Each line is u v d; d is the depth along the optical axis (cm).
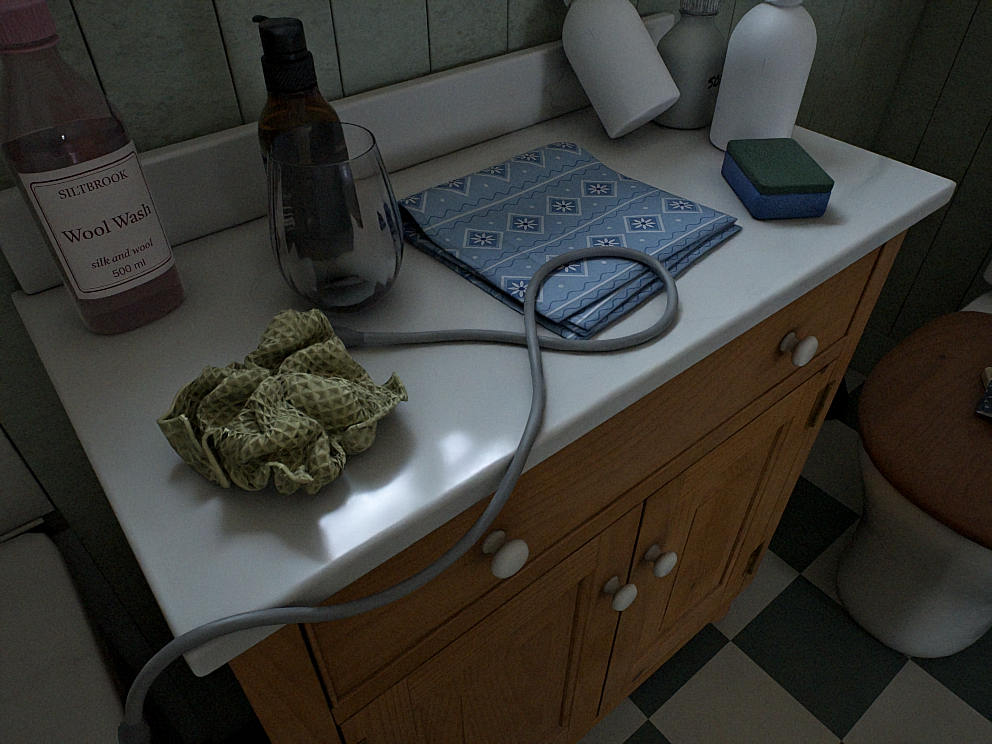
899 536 93.9
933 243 140.1
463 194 59.3
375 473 39.7
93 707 53.6
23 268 51.5
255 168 58.7
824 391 80.8
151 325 50.1
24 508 65.2
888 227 60.3
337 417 39.6
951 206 134.6
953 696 108.9
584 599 67.5
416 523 37.7
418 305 51.7
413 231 58.0
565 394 44.5
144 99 53.3
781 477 89.4
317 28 58.7
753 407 68.6
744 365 61.8
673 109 73.8
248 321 50.4
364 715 50.2
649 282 52.4
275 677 40.5
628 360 46.9
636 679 97.1
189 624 32.9
